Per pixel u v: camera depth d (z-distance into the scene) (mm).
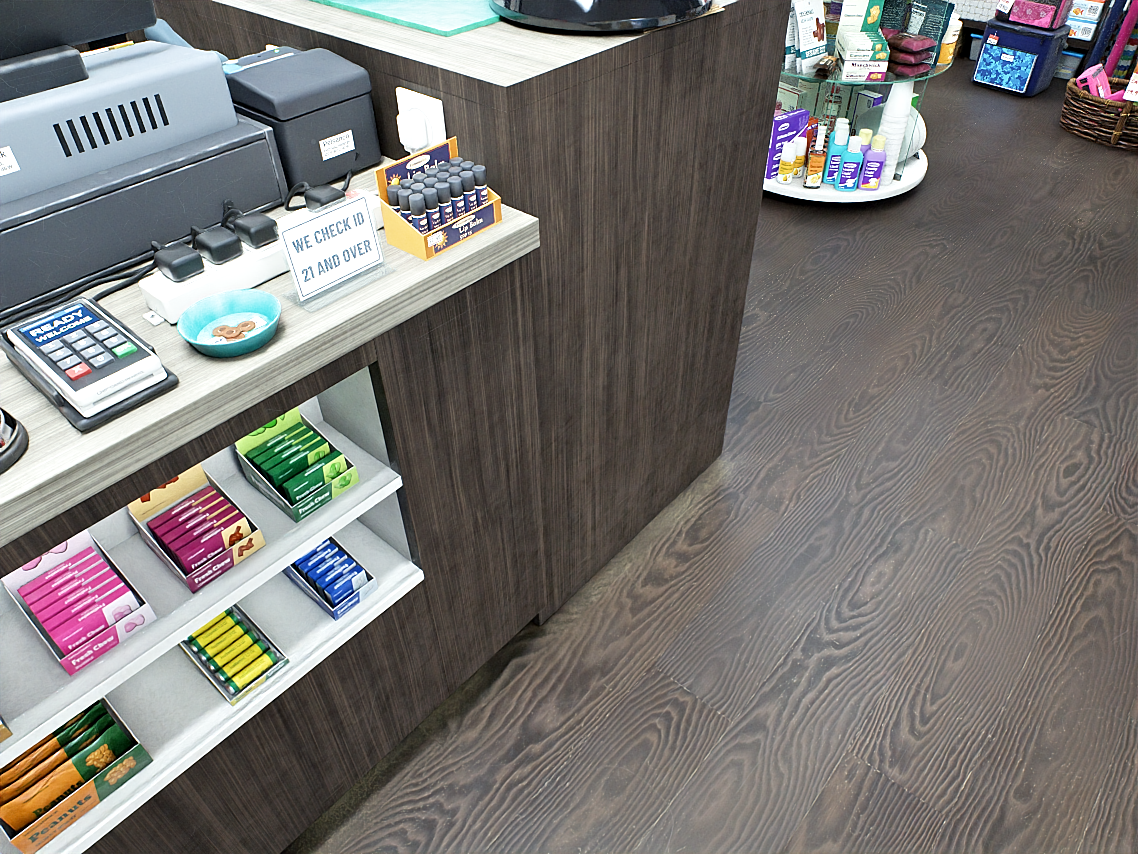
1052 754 1403
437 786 1377
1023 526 1805
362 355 891
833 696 1496
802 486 1909
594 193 1128
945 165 3283
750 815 1334
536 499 1330
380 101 1084
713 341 1658
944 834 1305
